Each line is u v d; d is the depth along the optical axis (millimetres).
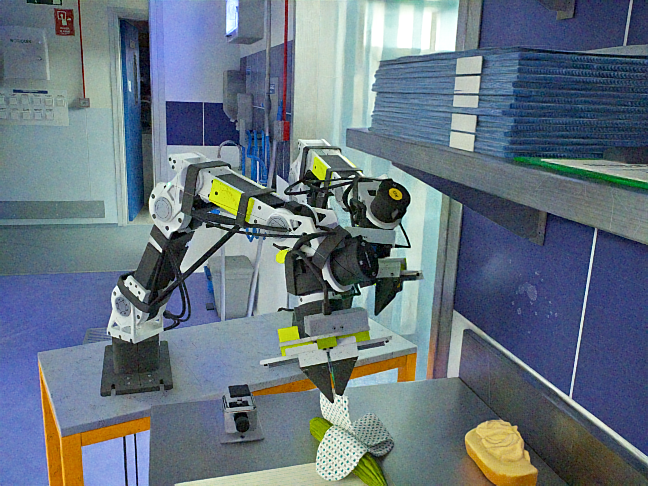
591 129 554
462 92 602
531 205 468
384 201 1049
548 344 943
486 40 1097
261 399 1060
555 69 529
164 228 1035
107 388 1090
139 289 1088
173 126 4490
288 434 955
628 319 778
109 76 5841
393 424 996
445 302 1273
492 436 895
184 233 1085
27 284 4341
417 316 3308
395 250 3172
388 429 981
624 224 373
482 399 1087
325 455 873
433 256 3240
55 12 5586
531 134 541
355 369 1276
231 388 957
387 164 3040
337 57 2657
